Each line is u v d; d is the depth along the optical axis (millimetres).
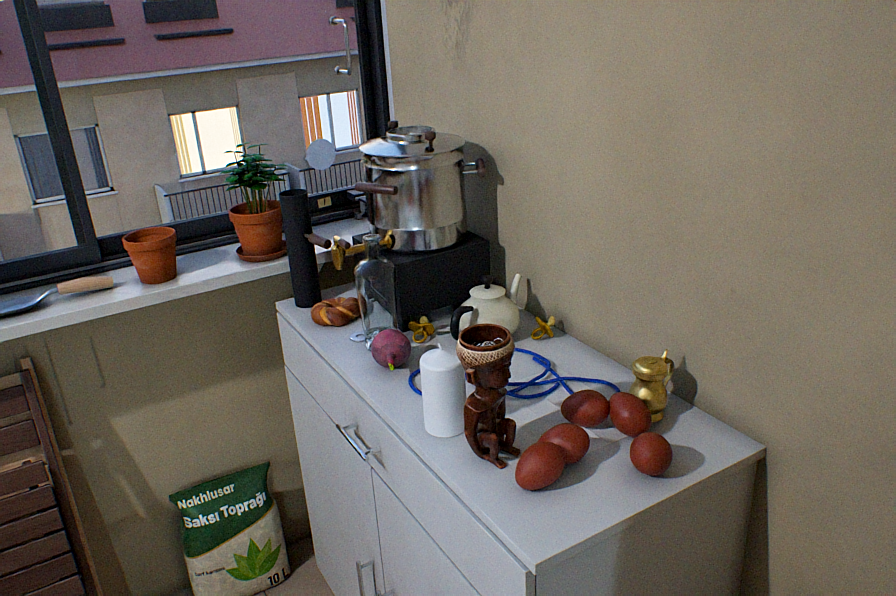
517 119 1452
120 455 1827
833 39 868
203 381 1876
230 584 1952
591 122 1268
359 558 1607
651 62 1119
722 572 1189
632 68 1156
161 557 1976
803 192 952
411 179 1447
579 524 980
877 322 909
